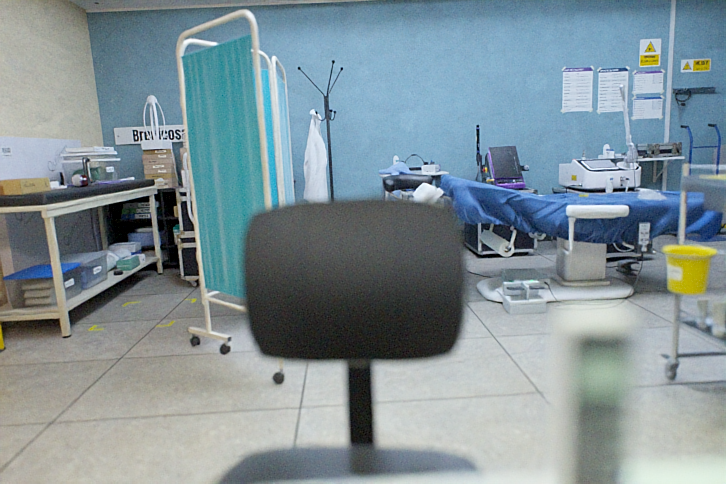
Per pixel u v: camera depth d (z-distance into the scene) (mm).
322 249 958
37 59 4061
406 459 908
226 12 4945
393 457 916
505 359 2494
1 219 3430
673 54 5151
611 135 5265
